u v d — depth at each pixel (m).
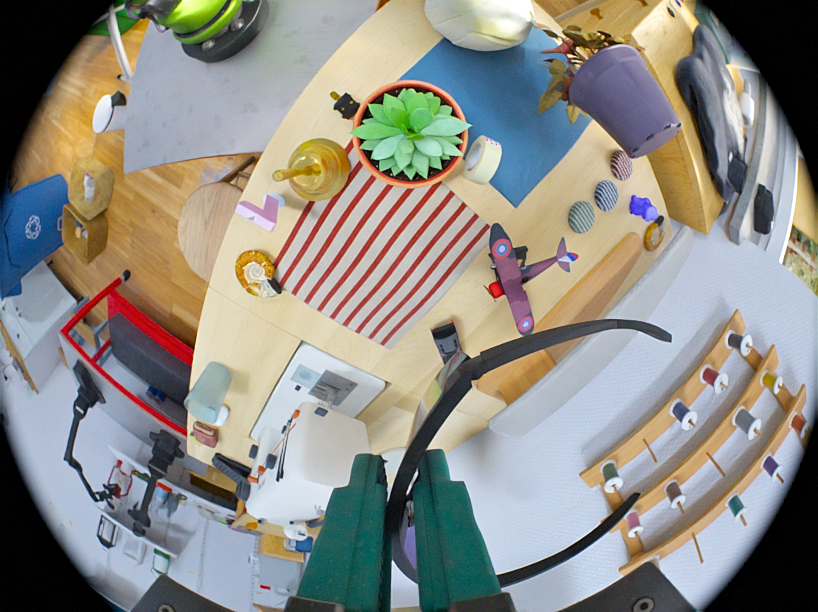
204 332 0.364
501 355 0.075
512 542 0.360
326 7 0.224
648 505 0.197
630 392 0.352
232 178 0.647
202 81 0.251
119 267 0.892
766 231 0.138
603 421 0.372
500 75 0.222
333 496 0.066
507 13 0.119
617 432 0.336
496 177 0.294
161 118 0.261
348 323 0.383
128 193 0.715
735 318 0.180
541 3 0.494
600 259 0.373
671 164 0.256
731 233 0.210
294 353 0.429
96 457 0.592
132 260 0.898
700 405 0.216
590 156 0.280
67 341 0.420
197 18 0.110
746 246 0.184
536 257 0.360
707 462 0.156
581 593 0.180
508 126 0.260
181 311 1.111
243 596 0.673
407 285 0.362
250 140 0.341
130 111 0.216
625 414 0.340
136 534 0.399
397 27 0.183
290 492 0.263
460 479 0.569
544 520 0.345
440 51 0.204
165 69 0.200
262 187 0.269
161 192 0.778
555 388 0.365
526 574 0.084
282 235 0.305
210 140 0.321
